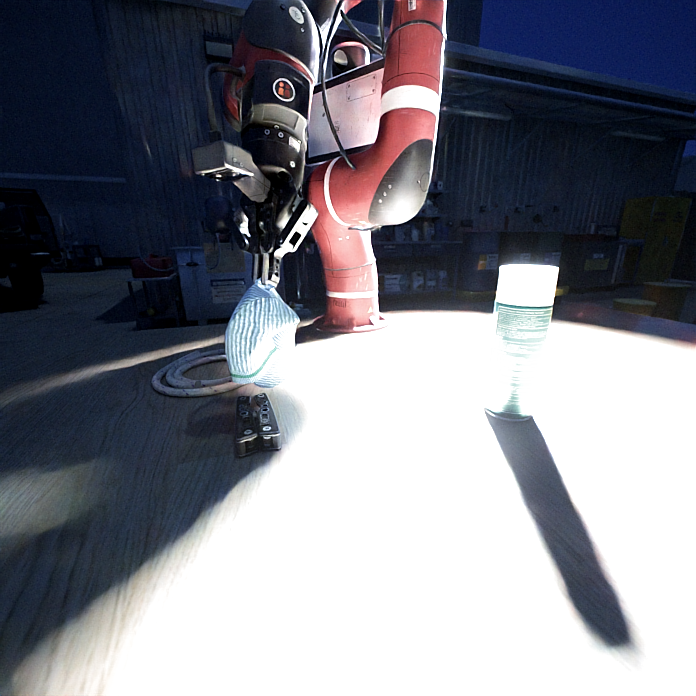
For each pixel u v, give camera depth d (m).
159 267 3.491
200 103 3.909
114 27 3.484
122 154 3.798
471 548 0.245
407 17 0.536
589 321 0.909
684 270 7.050
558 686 0.170
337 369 0.587
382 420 0.420
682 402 0.459
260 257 0.399
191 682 0.172
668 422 0.410
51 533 0.261
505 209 5.739
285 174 0.388
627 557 0.238
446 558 0.238
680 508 0.280
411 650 0.185
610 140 6.058
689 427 0.399
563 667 0.177
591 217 6.417
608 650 0.184
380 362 0.619
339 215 0.693
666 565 0.232
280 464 0.339
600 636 0.191
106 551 0.246
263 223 0.389
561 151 5.752
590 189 6.209
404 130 0.569
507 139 5.367
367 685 0.170
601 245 5.631
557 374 0.557
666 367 0.583
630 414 0.429
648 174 6.589
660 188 6.812
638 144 6.300
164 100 3.781
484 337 0.770
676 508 0.280
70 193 10.979
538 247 5.479
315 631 0.194
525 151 5.516
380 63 0.658
